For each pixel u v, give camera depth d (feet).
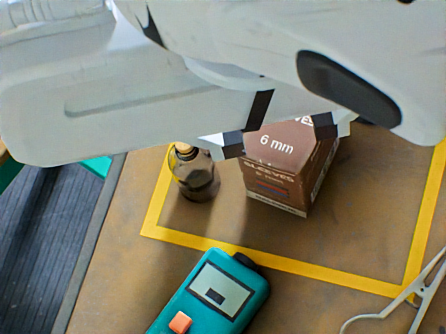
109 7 1.084
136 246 3.103
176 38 0.949
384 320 2.931
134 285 3.059
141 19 0.955
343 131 1.428
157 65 1.116
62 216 6.193
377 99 0.872
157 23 0.939
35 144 1.244
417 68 0.858
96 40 1.104
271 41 0.884
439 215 3.024
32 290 6.040
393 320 2.928
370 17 0.862
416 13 0.866
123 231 3.126
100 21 1.105
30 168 6.336
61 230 6.156
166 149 3.209
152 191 3.163
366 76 0.856
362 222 3.045
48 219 6.193
